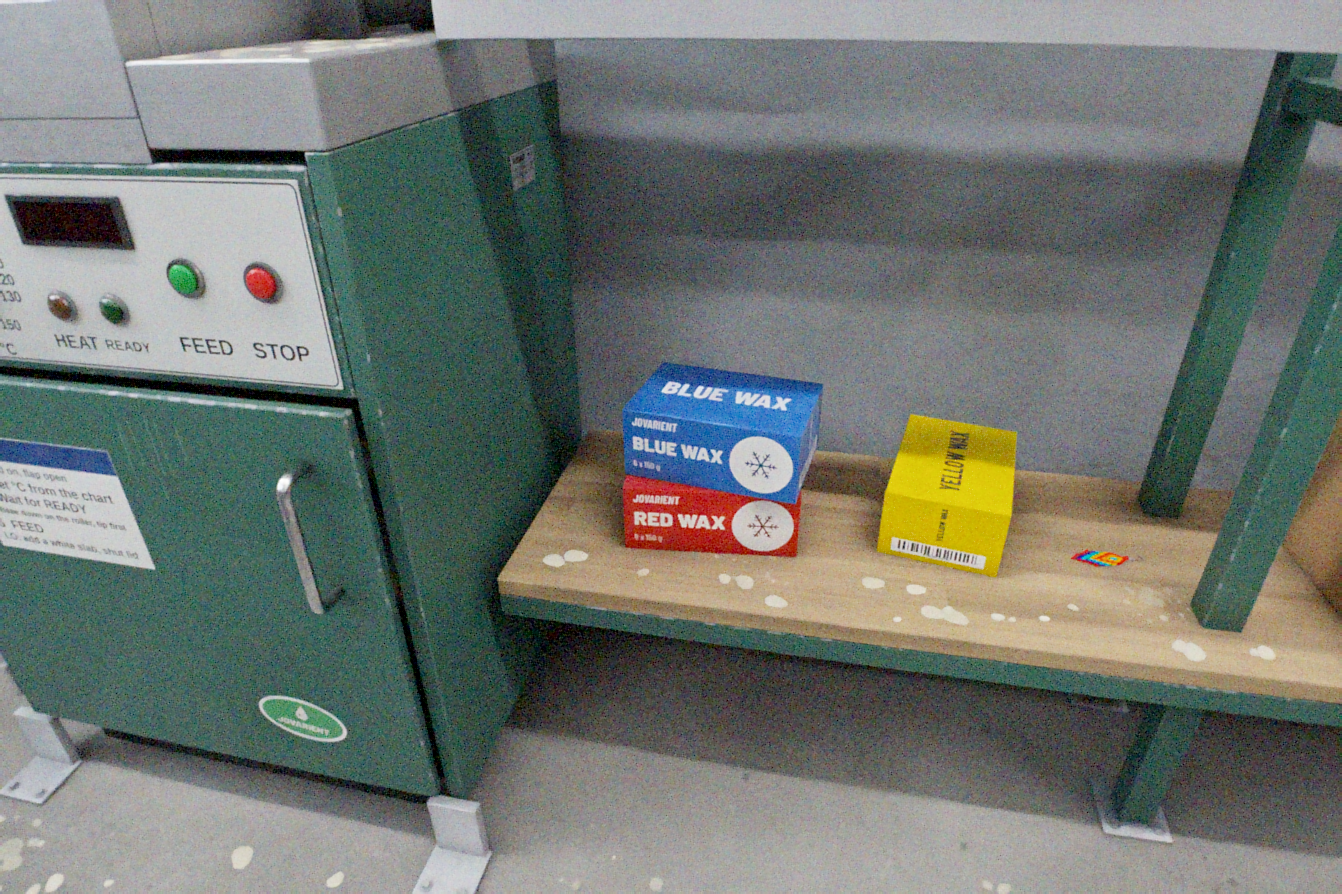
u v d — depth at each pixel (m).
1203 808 0.999
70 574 0.851
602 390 1.268
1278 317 1.007
